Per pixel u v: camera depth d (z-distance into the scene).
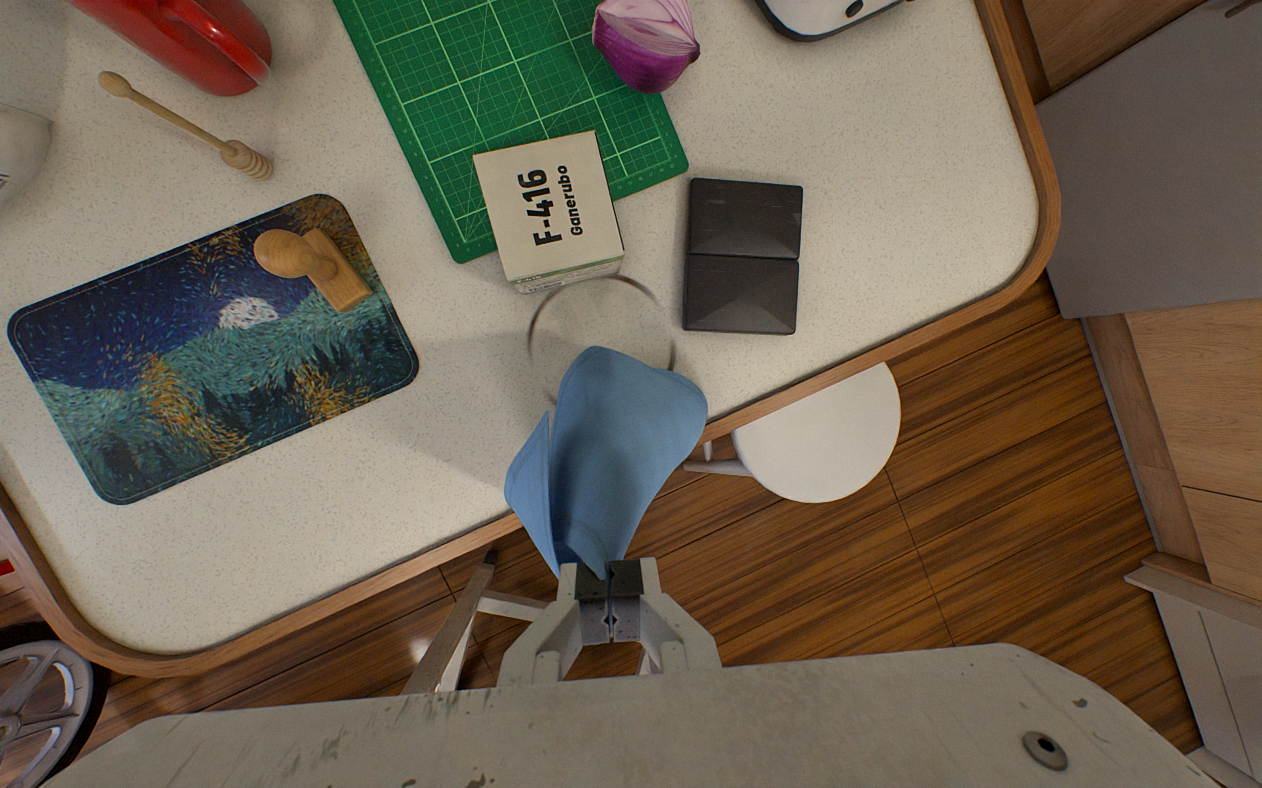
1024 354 1.228
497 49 0.359
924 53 0.395
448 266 0.367
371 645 1.103
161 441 0.352
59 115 0.334
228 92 0.336
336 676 1.099
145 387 0.349
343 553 0.371
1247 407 0.941
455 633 0.781
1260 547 1.020
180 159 0.344
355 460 0.368
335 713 0.084
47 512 0.348
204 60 0.305
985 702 0.084
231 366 0.354
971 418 1.224
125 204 0.342
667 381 0.320
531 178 0.291
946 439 1.220
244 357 0.354
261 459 0.361
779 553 1.192
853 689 0.087
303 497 0.366
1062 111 0.995
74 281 0.341
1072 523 1.272
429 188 0.360
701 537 1.173
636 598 0.124
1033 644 1.282
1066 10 0.948
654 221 0.381
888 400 0.720
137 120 0.339
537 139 0.366
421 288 0.366
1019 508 1.253
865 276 0.401
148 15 0.266
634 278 0.382
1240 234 0.821
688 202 0.383
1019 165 0.410
